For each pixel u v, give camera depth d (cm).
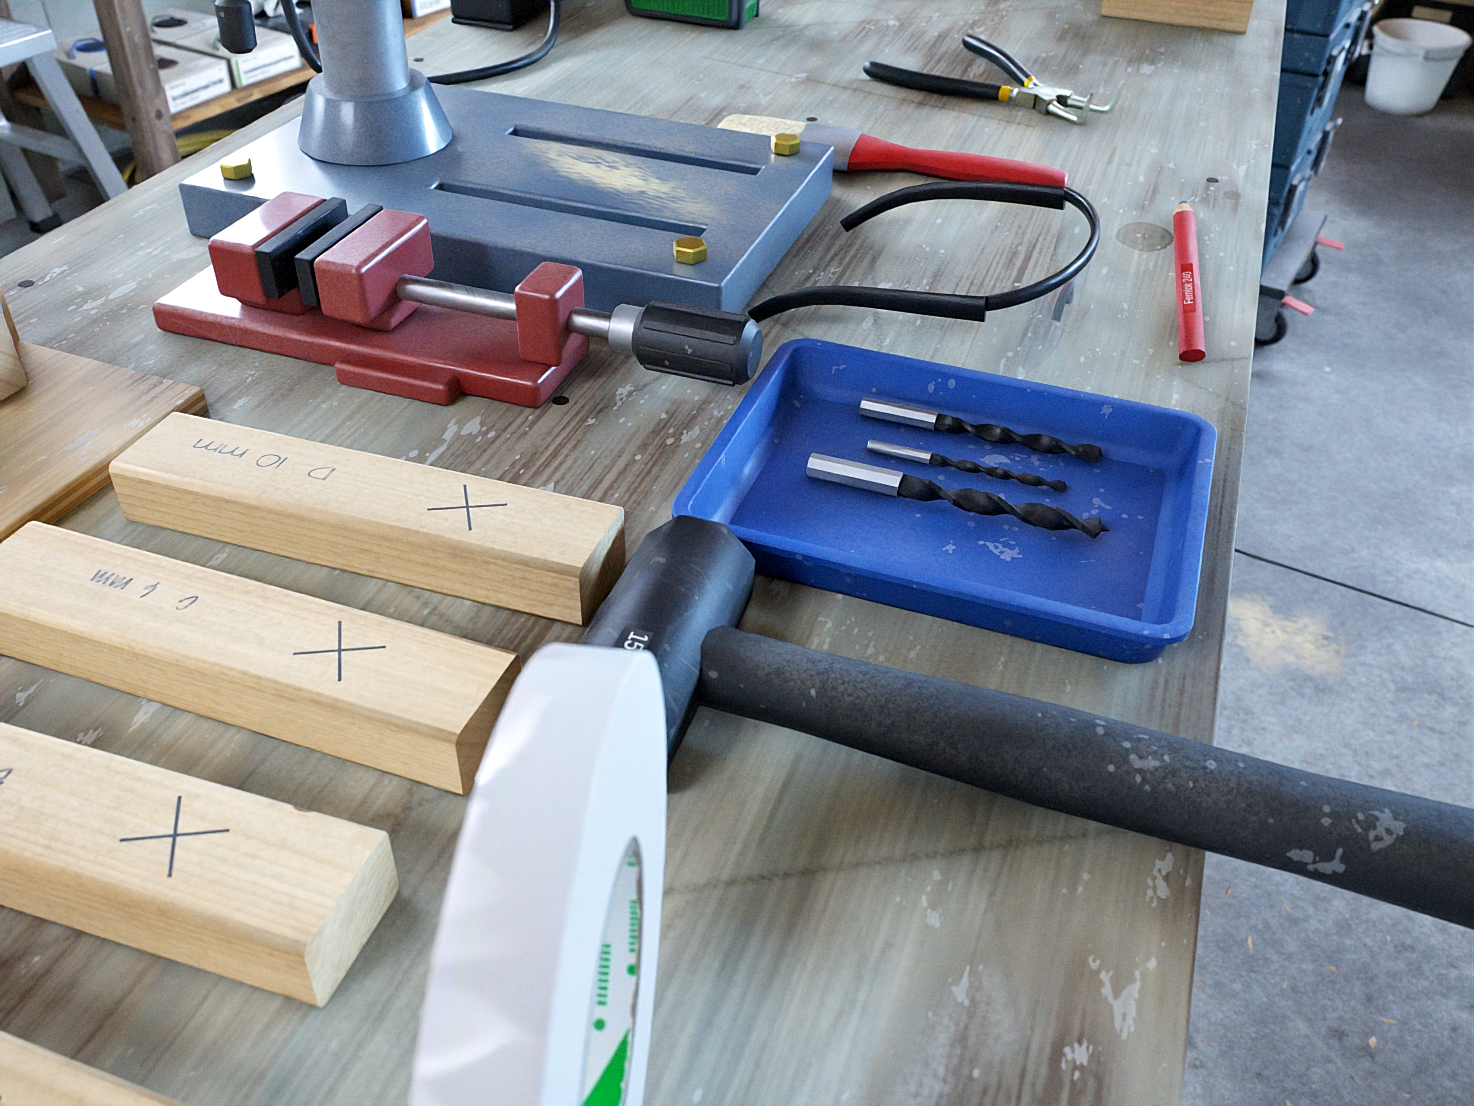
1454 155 320.9
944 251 74.8
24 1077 31.3
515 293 58.6
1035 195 71.1
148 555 46.9
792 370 60.9
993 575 51.3
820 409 60.6
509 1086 18.9
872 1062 35.3
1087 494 55.8
